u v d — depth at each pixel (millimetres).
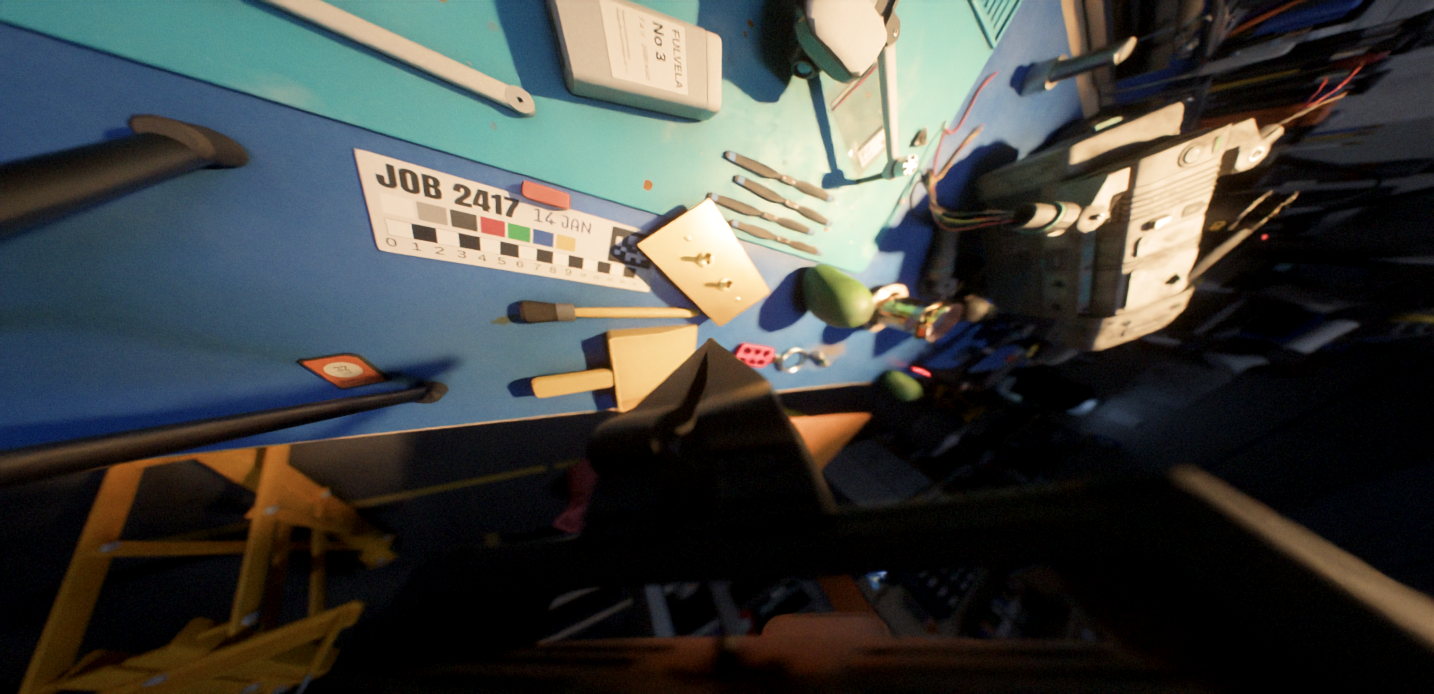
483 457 1058
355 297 151
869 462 2683
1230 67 292
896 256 356
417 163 134
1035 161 274
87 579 508
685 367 100
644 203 186
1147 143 256
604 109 151
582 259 190
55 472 74
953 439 2206
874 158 250
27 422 126
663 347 268
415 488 1003
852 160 241
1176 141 241
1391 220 661
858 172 251
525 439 1098
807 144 214
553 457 1224
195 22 93
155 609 840
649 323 246
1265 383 3009
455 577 56
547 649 66
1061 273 311
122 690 485
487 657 58
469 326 184
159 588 812
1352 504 2529
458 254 159
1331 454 2747
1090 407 3931
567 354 228
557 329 212
